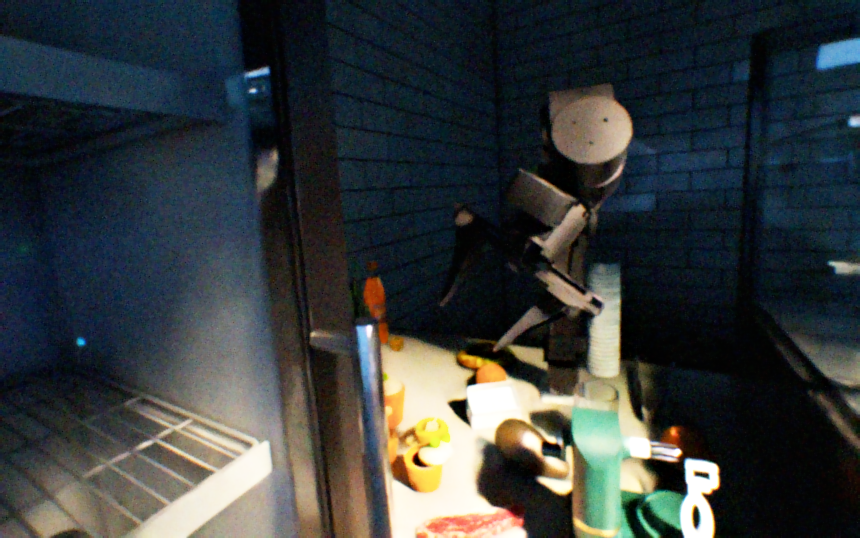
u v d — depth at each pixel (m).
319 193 0.317
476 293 2.306
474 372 0.930
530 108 2.449
